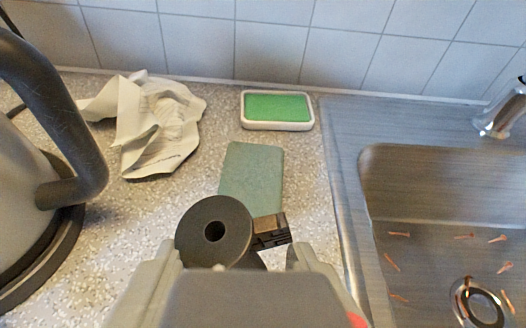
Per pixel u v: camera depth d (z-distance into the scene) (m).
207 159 0.364
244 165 0.322
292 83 0.471
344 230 0.313
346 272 0.285
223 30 0.408
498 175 0.451
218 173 0.352
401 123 0.439
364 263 0.293
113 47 0.428
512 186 0.469
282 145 0.391
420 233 0.516
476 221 0.537
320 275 0.061
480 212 0.519
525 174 0.449
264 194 0.300
